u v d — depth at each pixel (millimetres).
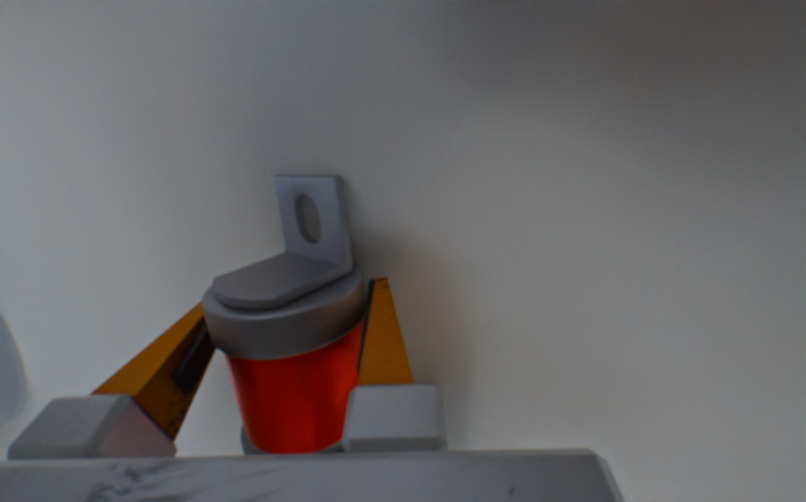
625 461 101
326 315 77
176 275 132
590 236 83
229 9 91
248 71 96
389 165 92
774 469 89
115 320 153
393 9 80
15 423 225
